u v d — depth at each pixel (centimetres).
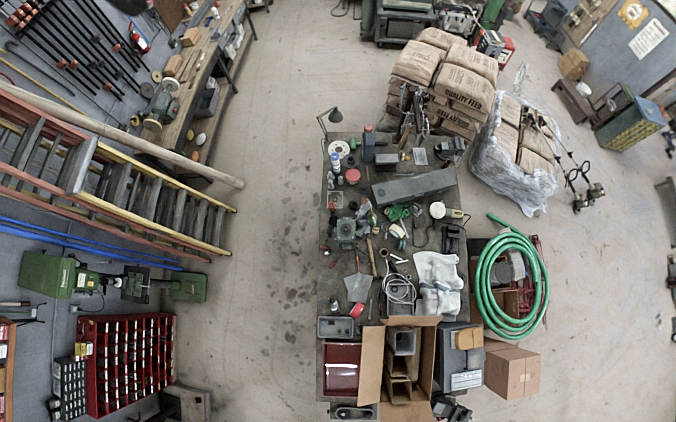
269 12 403.7
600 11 250.3
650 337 212.4
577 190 283.0
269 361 230.3
